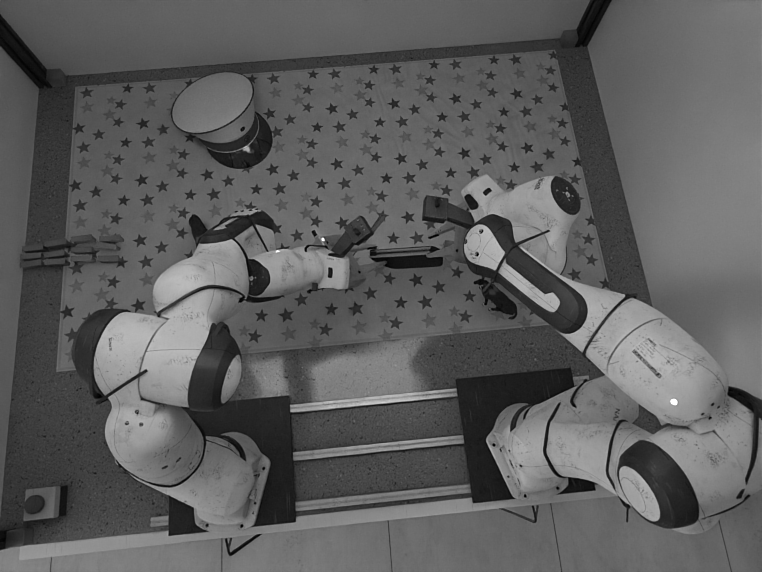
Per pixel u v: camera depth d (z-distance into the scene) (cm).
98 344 69.0
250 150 153.5
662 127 132.4
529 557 193.9
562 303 73.5
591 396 97.2
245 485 94.2
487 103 161.5
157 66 163.2
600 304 72.1
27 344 140.1
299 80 163.4
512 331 141.9
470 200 98.5
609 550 194.7
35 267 145.5
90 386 71.0
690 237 125.4
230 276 81.5
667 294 136.8
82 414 135.2
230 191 152.7
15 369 138.2
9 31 143.9
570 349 140.7
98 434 133.8
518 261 79.6
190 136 157.7
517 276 79.6
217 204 151.6
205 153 156.1
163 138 157.4
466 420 132.8
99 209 150.9
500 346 140.8
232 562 192.7
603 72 159.1
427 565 192.9
